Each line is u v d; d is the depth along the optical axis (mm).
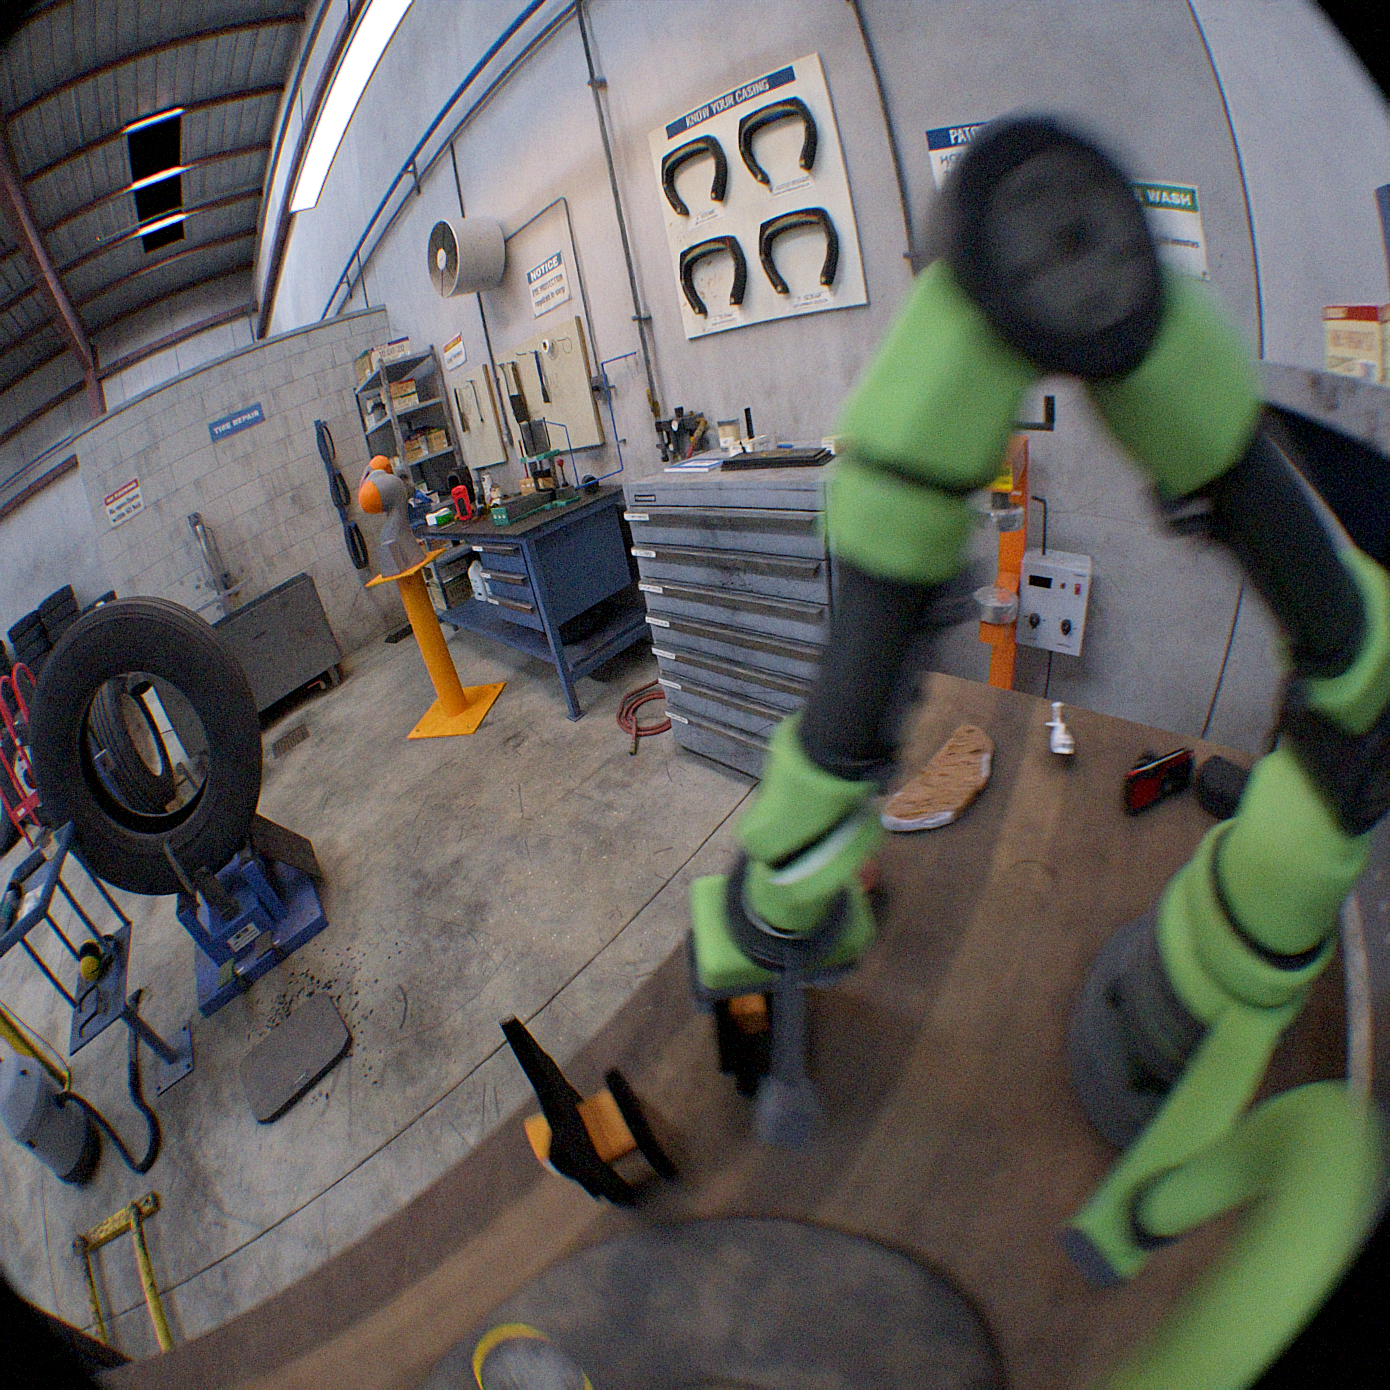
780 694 1548
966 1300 142
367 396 3769
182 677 1234
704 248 1625
